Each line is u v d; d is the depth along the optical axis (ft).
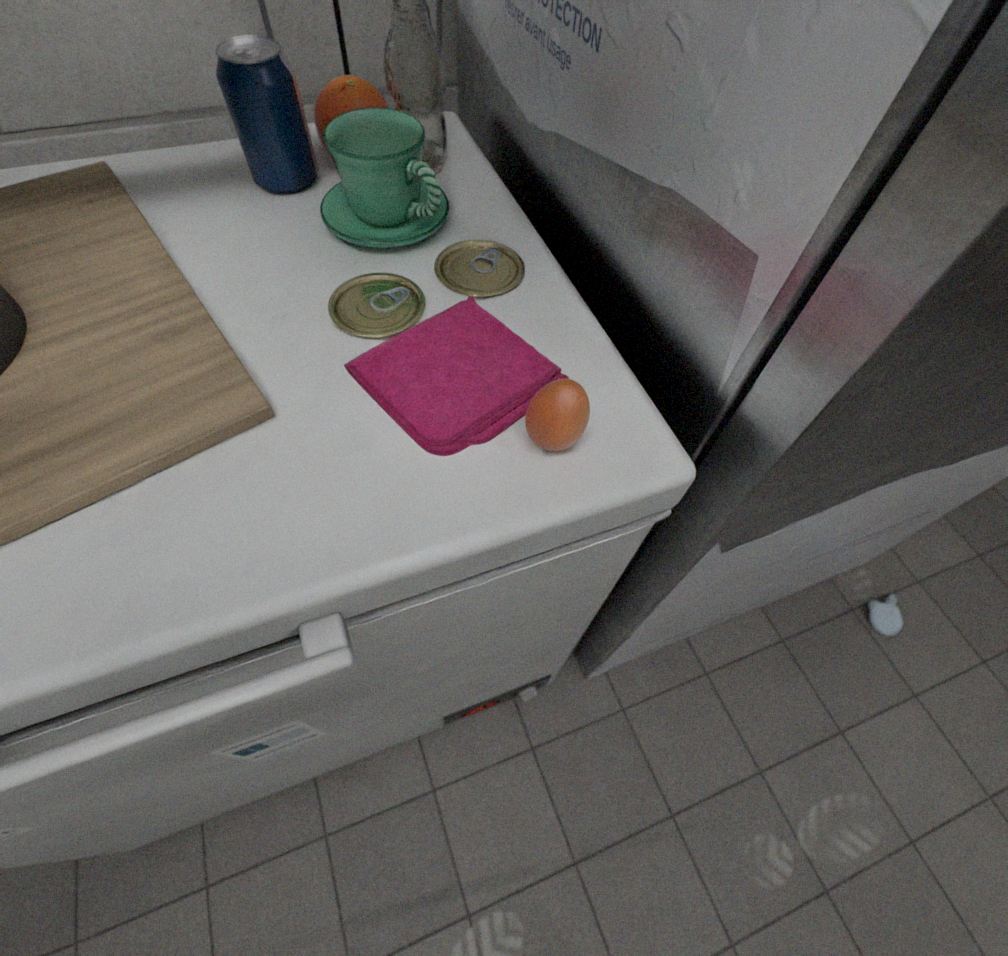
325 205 1.686
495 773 3.363
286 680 1.069
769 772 3.435
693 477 1.304
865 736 3.574
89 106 2.061
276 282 1.564
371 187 1.524
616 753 3.454
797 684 3.733
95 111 2.080
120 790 1.803
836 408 1.055
